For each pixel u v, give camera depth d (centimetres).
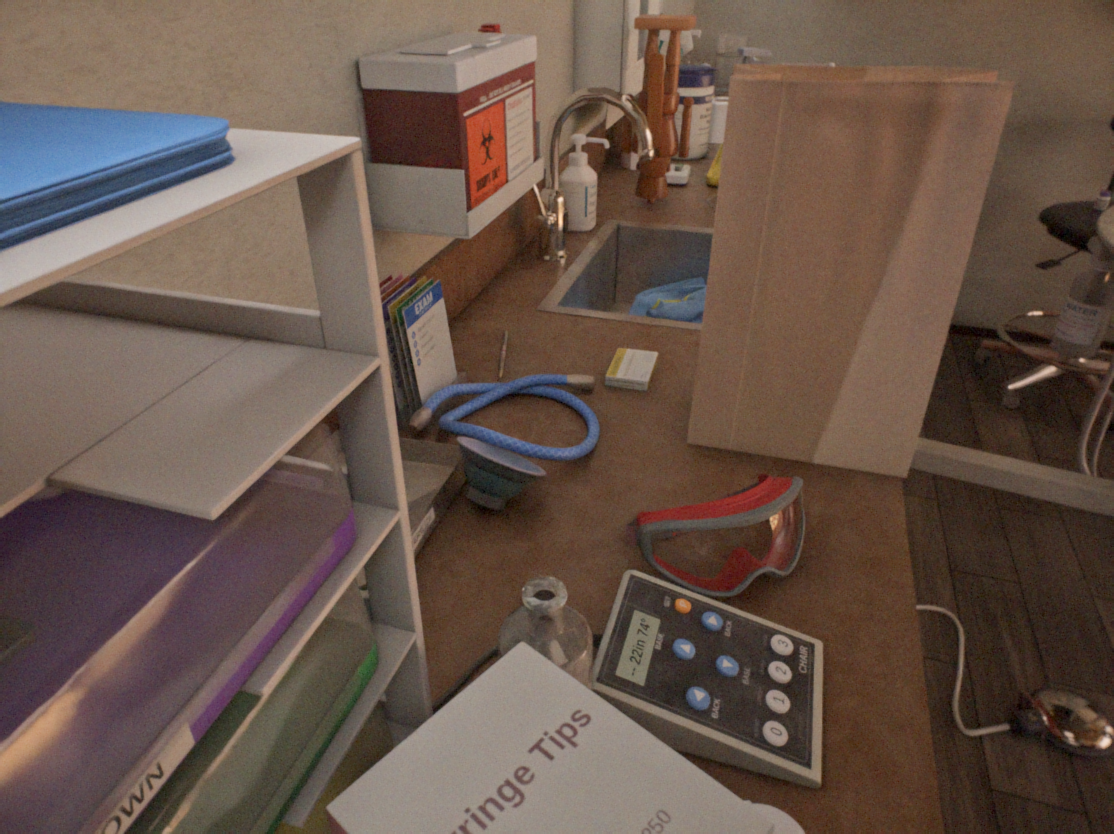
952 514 213.9
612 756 36.1
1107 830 139.5
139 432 30.6
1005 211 282.8
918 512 214.7
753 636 58.2
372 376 36.7
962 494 221.4
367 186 86.7
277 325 37.0
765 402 79.0
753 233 70.8
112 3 52.7
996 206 282.8
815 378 76.3
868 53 271.5
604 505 75.1
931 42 264.5
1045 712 155.9
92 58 51.9
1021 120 267.7
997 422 253.6
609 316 112.0
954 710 159.3
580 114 163.5
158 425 31.0
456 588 65.7
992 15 256.0
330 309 35.5
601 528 72.2
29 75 48.0
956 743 154.0
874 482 77.9
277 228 72.9
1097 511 181.7
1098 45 251.6
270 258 72.5
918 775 51.0
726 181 69.9
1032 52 257.6
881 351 73.4
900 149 65.2
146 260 58.6
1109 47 251.1
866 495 76.1
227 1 62.7
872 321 72.3
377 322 35.2
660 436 85.4
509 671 40.3
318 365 35.2
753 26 278.2
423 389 84.9
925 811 48.9
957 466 191.8
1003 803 143.6
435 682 57.5
